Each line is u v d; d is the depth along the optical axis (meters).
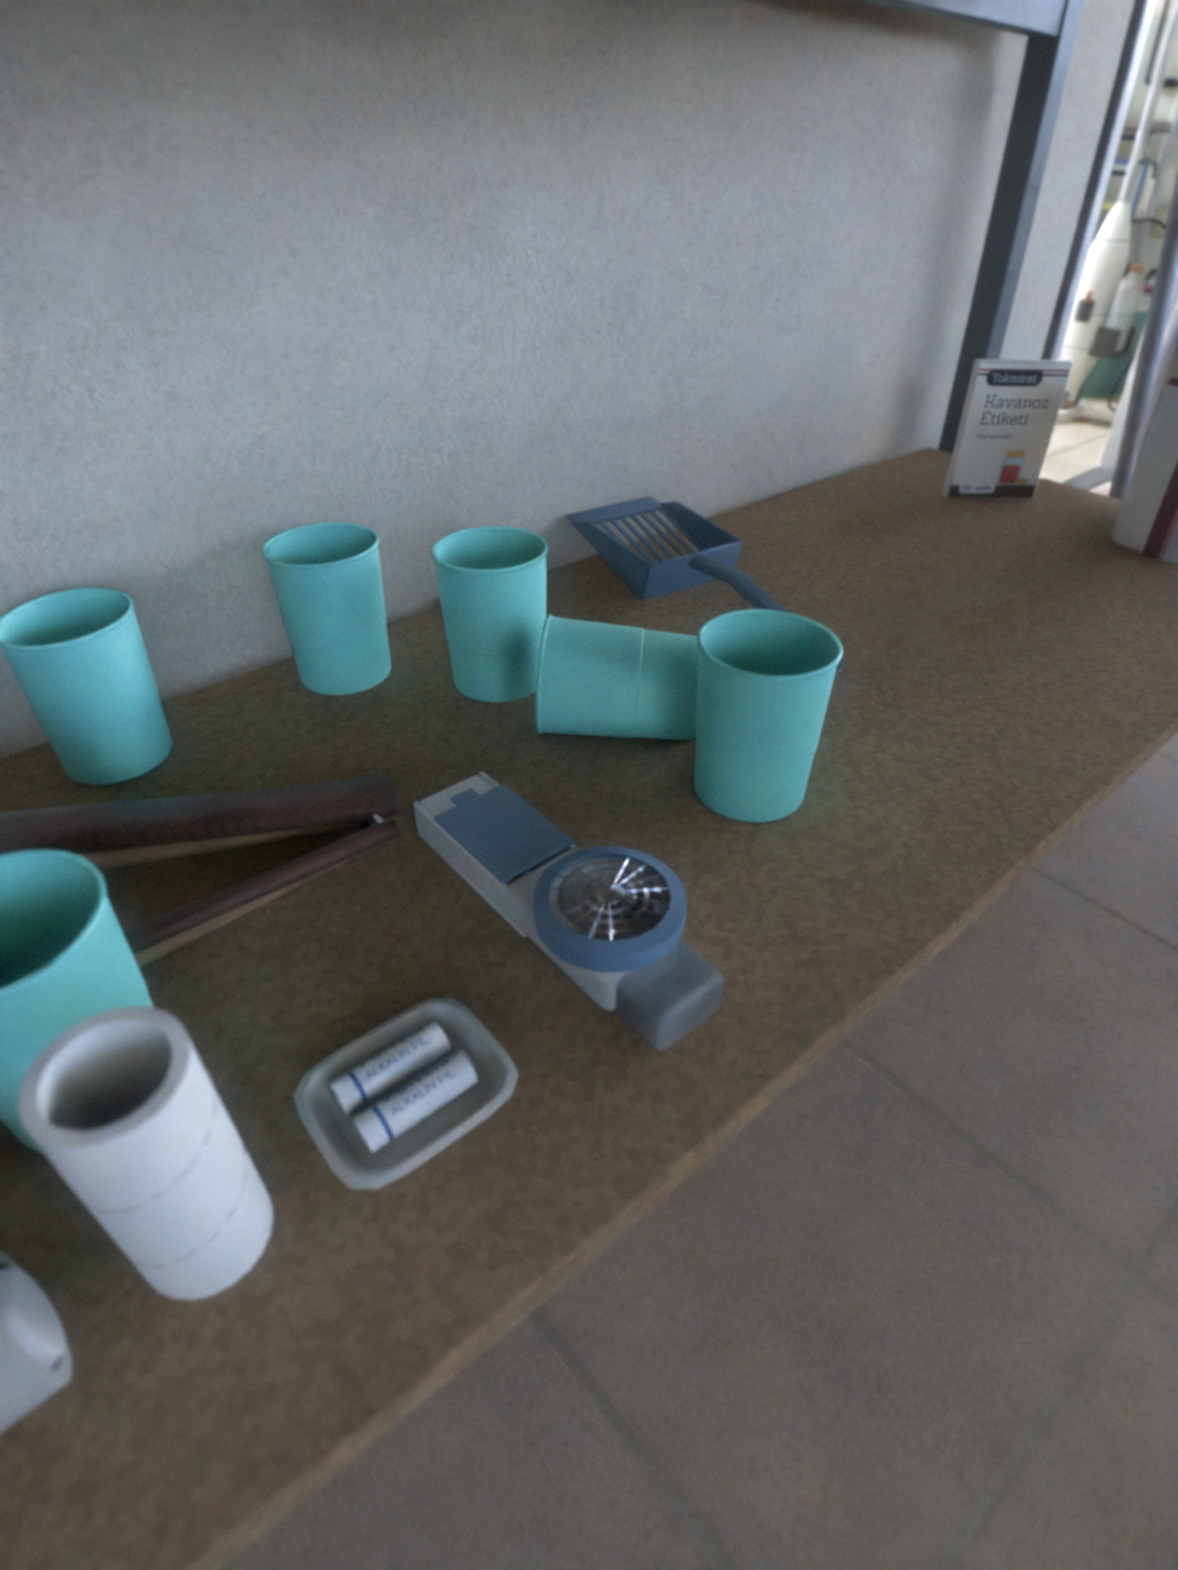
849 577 0.741
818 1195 0.607
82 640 0.447
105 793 0.499
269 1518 0.238
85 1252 0.290
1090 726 0.554
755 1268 0.567
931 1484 0.468
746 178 0.717
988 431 0.864
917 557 0.778
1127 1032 0.715
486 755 0.528
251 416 0.554
